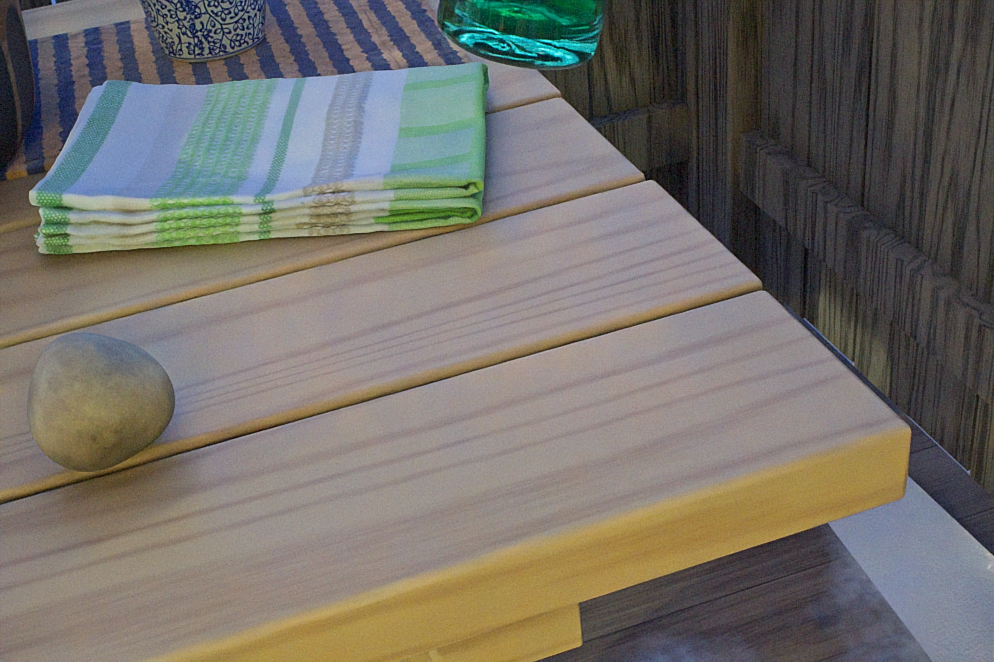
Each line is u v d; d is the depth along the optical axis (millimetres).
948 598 1459
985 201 1399
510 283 650
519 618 519
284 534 523
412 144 746
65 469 571
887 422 537
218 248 709
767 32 1733
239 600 496
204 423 586
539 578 512
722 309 613
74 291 690
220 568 511
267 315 651
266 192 713
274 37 928
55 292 691
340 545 514
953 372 1482
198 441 579
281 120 782
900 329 1625
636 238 671
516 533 509
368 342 623
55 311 676
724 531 530
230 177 736
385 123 768
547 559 508
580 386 578
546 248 673
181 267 697
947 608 1453
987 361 1417
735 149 1825
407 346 617
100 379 532
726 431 544
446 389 587
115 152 765
